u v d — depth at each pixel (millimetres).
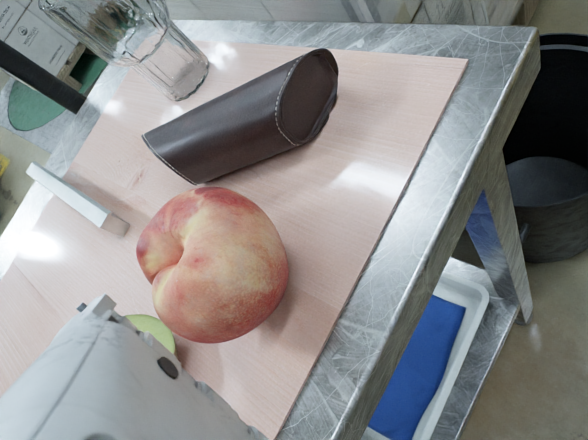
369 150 276
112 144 452
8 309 436
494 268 585
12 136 2946
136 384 68
